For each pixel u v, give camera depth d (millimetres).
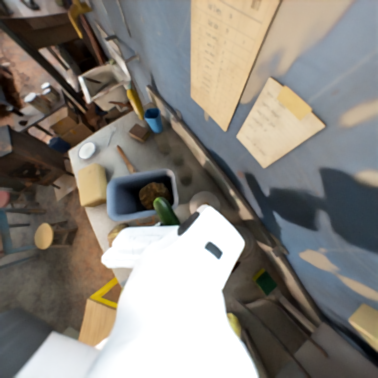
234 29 104
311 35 73
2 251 771
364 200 95
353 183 97
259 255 388
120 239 161
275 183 209
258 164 223
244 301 351
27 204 1206
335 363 184
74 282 1093
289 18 76
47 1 1003
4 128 789
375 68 63
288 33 80
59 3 979
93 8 499
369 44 62
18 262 986
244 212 360
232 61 133
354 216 108
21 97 1903
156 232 190
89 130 1455
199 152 410
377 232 99
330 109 85
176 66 246
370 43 62
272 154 176
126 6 249
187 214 428
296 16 74
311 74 83
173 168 471
